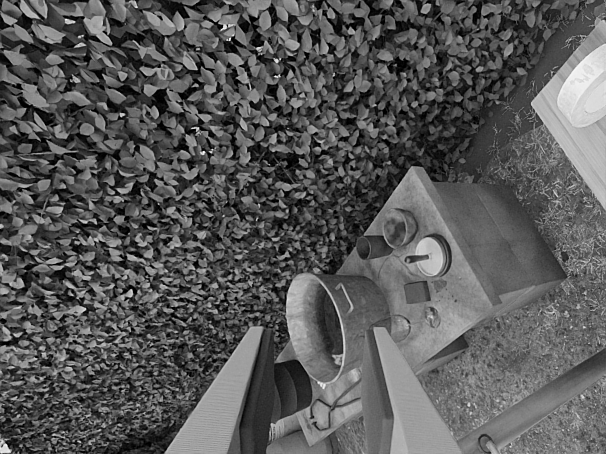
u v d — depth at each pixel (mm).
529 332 1676
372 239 1307
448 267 1198
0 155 860
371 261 1469
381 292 1452
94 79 826
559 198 1484
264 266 1755
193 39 850
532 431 1755
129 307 1528
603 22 473
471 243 1268
